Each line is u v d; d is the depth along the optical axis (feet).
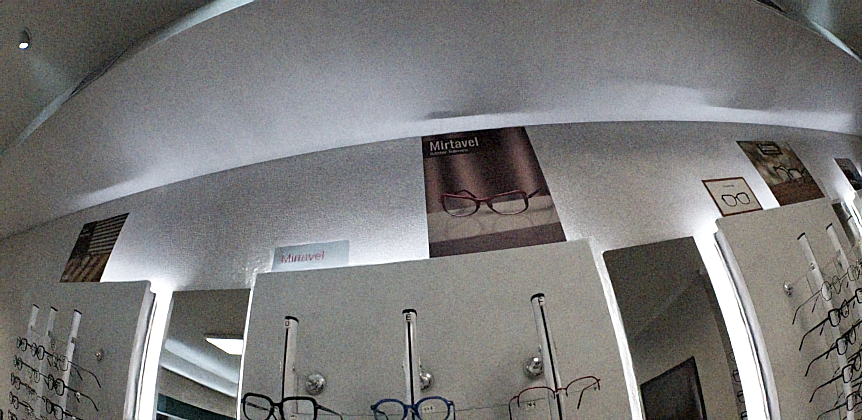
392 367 2.190
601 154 3.461
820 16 2.356
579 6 2.640
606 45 2.958
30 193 3.543
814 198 2.437
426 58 3.103
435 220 2.877
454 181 3.123
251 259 3.154
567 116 3.714
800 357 1.584
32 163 3.057
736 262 2.246
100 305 2.635
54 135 2.850
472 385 2.071
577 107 3.610
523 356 2.139
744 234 2.365
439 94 3.445
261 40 2.737
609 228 2.942
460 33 2.904
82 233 3.465
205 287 3.016
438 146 3.441
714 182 2.798
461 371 2.132
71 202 3.980
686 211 2.933
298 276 2.655
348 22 2.734
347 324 2.394
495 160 3.238
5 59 1.995
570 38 2.925
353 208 3.372
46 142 2.879
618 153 3.450
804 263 2.038
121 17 2.697
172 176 3.943
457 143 3.441
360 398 2.082
